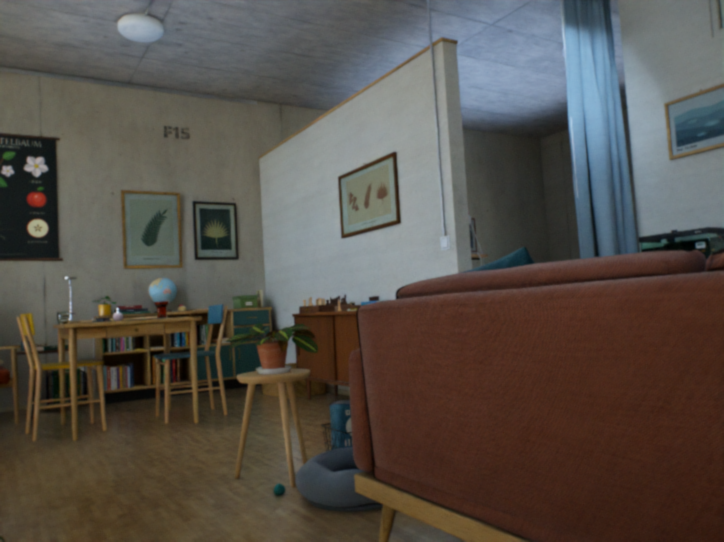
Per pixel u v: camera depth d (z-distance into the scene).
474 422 1.332
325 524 2.023
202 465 2.928
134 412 4.766
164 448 3.366
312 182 5.533
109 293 5.731
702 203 4.063
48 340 5.436
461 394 1.362
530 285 1.335
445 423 1.421
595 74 4.445
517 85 6.667
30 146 5.484
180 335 5.778
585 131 4.373
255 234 6.532
